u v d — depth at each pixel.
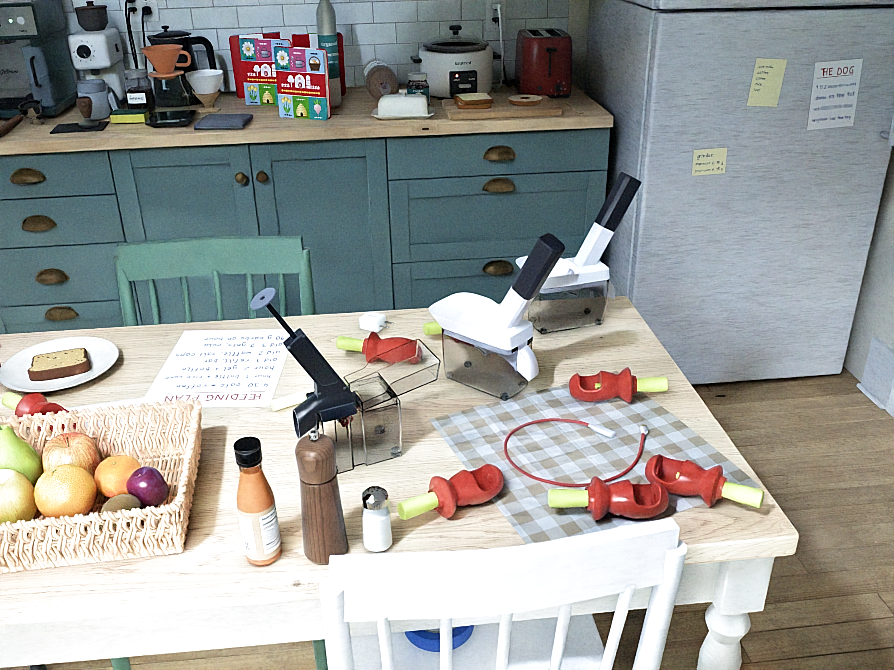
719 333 2.694
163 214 2.501
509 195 2.592
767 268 2.606
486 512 1.115
